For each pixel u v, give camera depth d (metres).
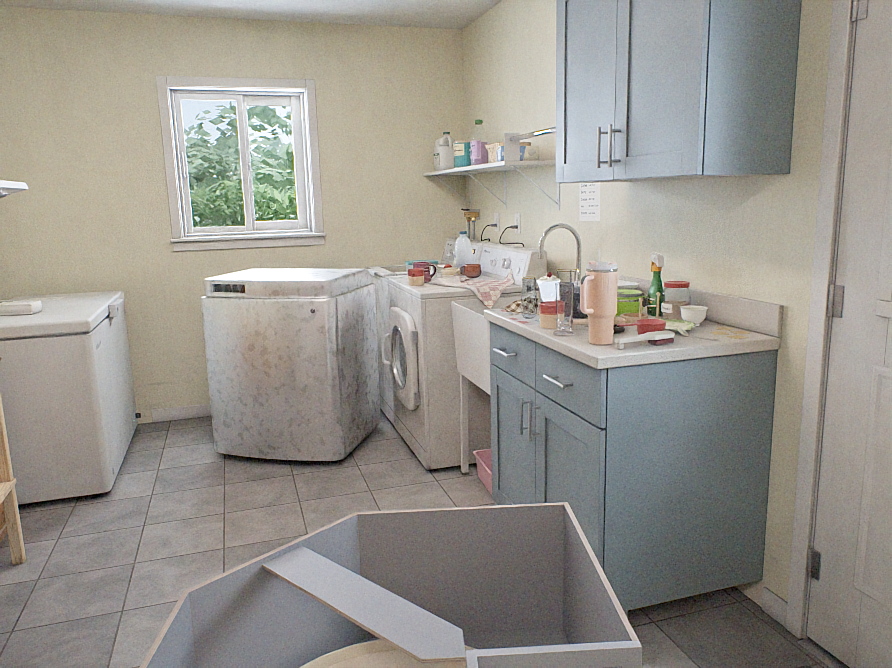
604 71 2.333
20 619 2.306
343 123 4.396
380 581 1.487
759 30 1.887
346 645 1.473
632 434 1.992
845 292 1.859
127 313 4.202
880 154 1.727
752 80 1.908
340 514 3.012
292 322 3.407
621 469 2.001
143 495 3.262
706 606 2.278
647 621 2.207
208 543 2.786
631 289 2.691
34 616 2.320
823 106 1.875
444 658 1.011
